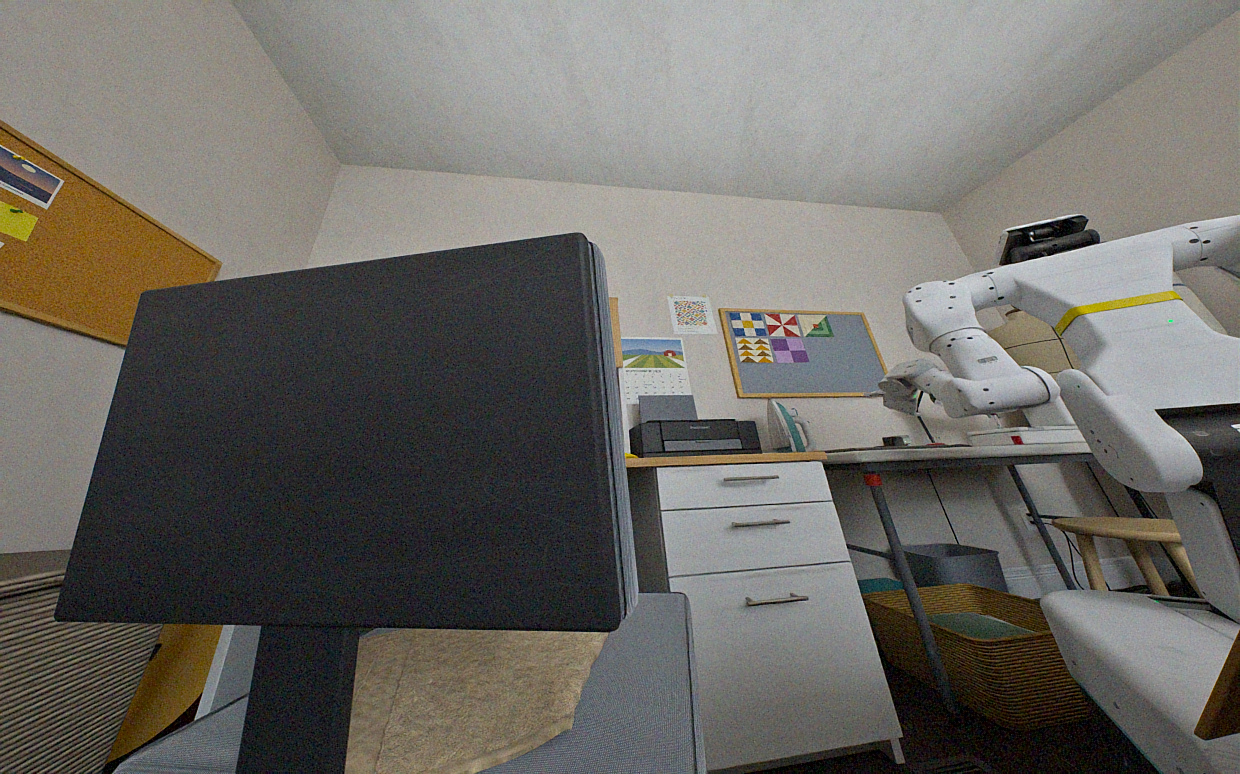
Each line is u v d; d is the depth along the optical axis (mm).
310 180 1637
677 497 805
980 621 1012
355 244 1691
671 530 774
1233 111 1387
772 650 710
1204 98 1448
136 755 288
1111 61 1538
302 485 238
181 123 1069
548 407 226
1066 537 1484
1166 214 1539
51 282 782
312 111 1607
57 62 801
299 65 1429
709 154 1911
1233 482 505
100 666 452
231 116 1235
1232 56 1388
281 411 255
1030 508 1478
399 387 245
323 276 279
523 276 252
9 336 730
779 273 1998
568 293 243
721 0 1284
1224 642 487
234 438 255
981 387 653
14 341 737
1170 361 567
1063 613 602
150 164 986
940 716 805
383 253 1692
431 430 234
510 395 231
